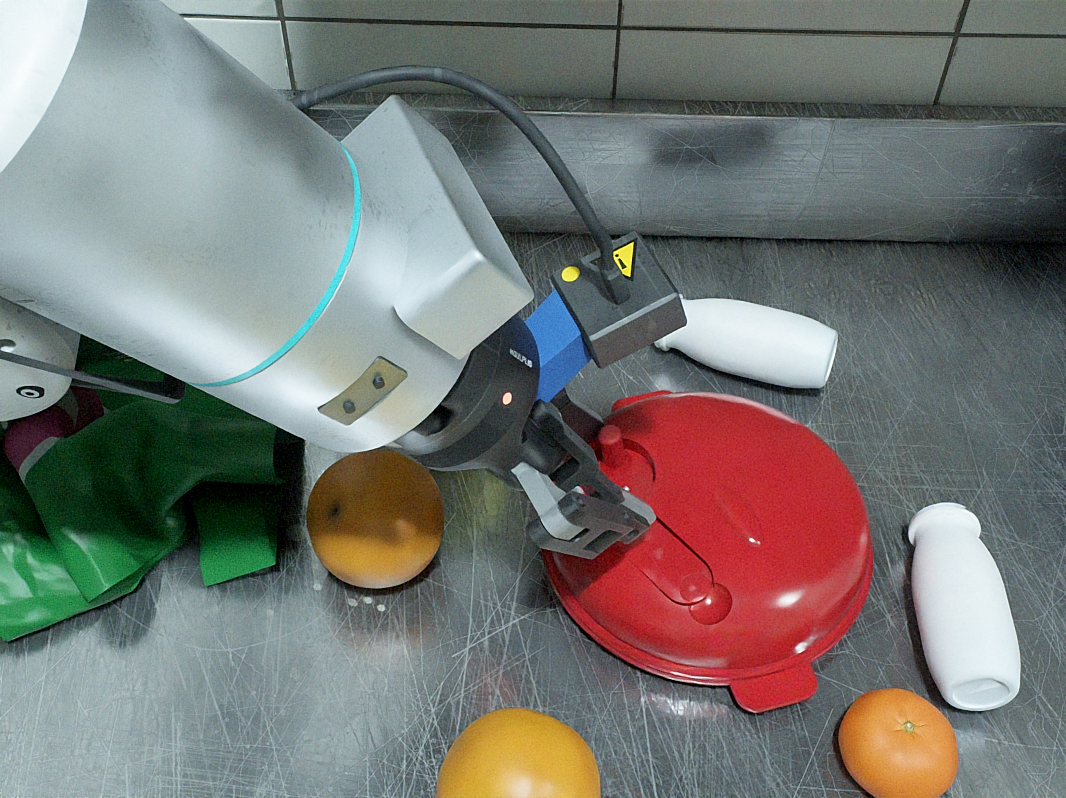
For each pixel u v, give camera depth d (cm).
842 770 58.5
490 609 64.0
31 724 59.5
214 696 60.5
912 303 79.5
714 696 60.9
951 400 74.0
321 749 58.8
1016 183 79.2
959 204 80.6
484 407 47.8
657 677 61.6
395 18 73.5
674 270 81.2
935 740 55.8
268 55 75.5
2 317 38.6
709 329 72.6
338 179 39.5
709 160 78.3
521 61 75.4
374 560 60.3
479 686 61.1
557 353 50.7
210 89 35.2
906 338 77.4
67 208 32.7
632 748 59.1
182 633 62.8
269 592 64.5
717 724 60.0
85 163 32.3
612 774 58.2
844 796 57.7
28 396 42.2
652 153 77.9
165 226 34.5
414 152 43.4
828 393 74.2
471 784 51.1
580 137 77.1
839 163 78.3
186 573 65.2
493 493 68.9
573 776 51.5
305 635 62.8
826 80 76.1
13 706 60.1
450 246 40.7
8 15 31.2
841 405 73.6
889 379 75.1
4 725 59.4
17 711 59.9
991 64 75.0
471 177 79.6
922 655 62.7
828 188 79.8
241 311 37.6
